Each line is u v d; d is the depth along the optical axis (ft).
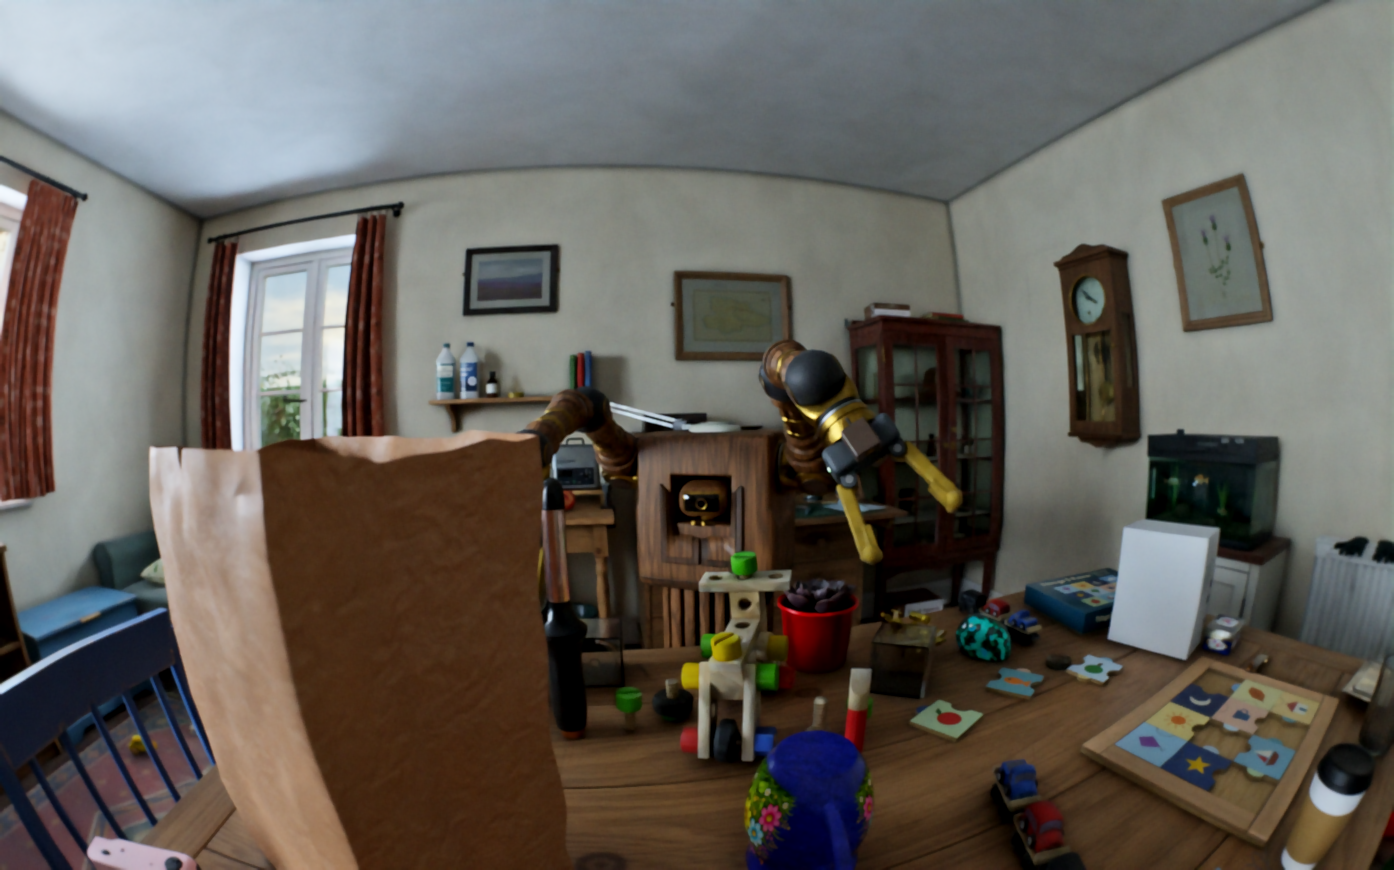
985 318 8.679
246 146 5.273
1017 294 7.738
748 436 3.769
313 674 0.487
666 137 7.391
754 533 3.750
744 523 3.776
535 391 8.245
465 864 0.711
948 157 7.436
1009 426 8.198
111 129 3.246
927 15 4.100
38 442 3.196
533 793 0.858
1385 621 1.321
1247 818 0.582
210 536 0.515
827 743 1.138
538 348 8.235
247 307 7.815
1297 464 2.893
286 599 0.465
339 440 1.197
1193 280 4.208
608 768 1.618
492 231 8.054
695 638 4.013
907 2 3.954
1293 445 2.953
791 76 5.671
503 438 0.952
